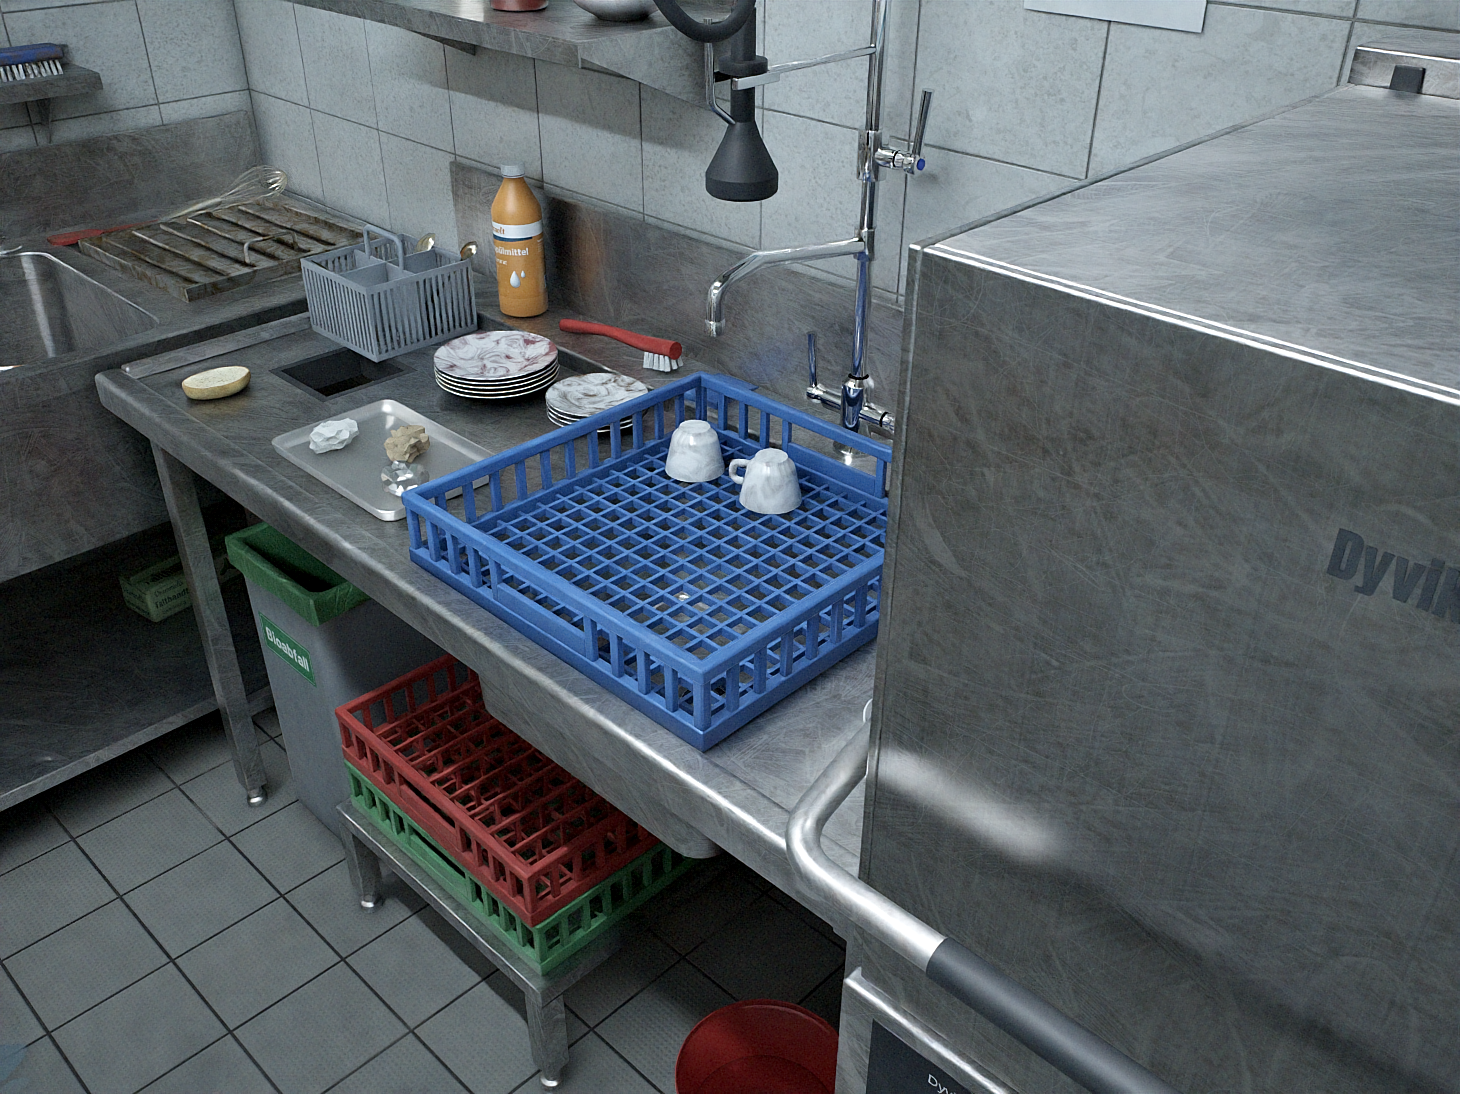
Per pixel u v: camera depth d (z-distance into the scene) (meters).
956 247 0.715
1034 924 0.859
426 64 2.249
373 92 2.405
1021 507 0.734
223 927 2.182
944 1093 0.990
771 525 1.745
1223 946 0.750
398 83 2.332
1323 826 0.672
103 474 2.097
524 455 1.601
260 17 2.590
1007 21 1.440
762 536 1.602
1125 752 0.748
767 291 1.844
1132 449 0.668
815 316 1.796
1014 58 1.451
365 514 1.651
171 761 2.543
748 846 1.152
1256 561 0.642
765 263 1.463
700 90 1.780
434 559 1.503
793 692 1.340
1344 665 0.629
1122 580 0.704
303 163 2.689
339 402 1.939
